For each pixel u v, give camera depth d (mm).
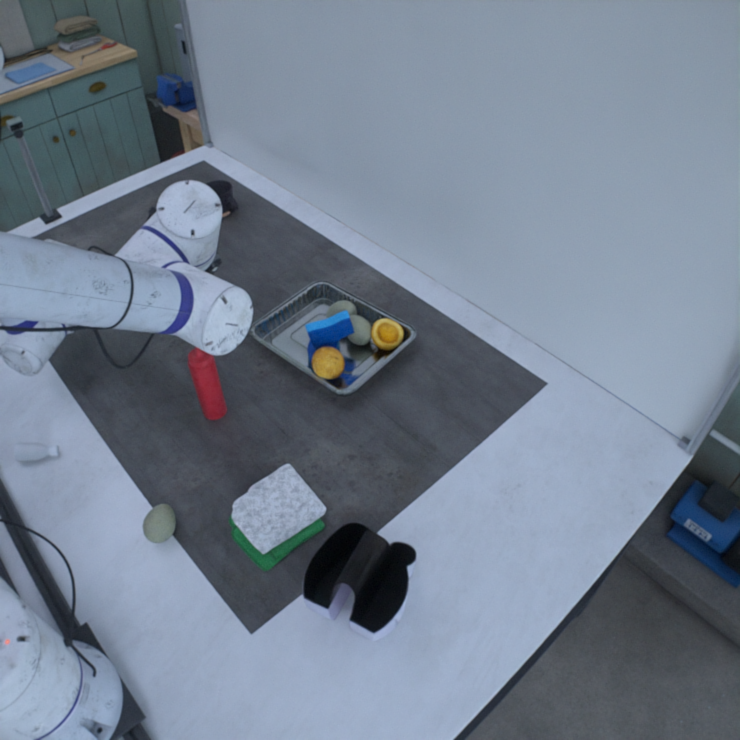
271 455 1229
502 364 1389
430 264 1587
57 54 3007
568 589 1012
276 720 877
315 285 1540
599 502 1131
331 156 1671
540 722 1597
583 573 1032
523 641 953
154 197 1941
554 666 1709
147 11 3419
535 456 1211
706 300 1024
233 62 1795
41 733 716
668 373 1170
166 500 1157
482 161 1270
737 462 1914
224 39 1765
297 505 1119
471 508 1134
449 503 1143
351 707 890
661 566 1822
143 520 1078
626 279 1140
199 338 808
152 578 1044
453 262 1513
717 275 983
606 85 965
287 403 1323
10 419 1303
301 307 1529
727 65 797
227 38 1750
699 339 1074
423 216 1510
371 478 1186
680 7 804
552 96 1057
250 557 1069
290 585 1035
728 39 777
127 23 3379
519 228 1289
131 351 1445
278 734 862
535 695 1652
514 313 1438
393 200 1567
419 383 1355
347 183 1680
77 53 2990
